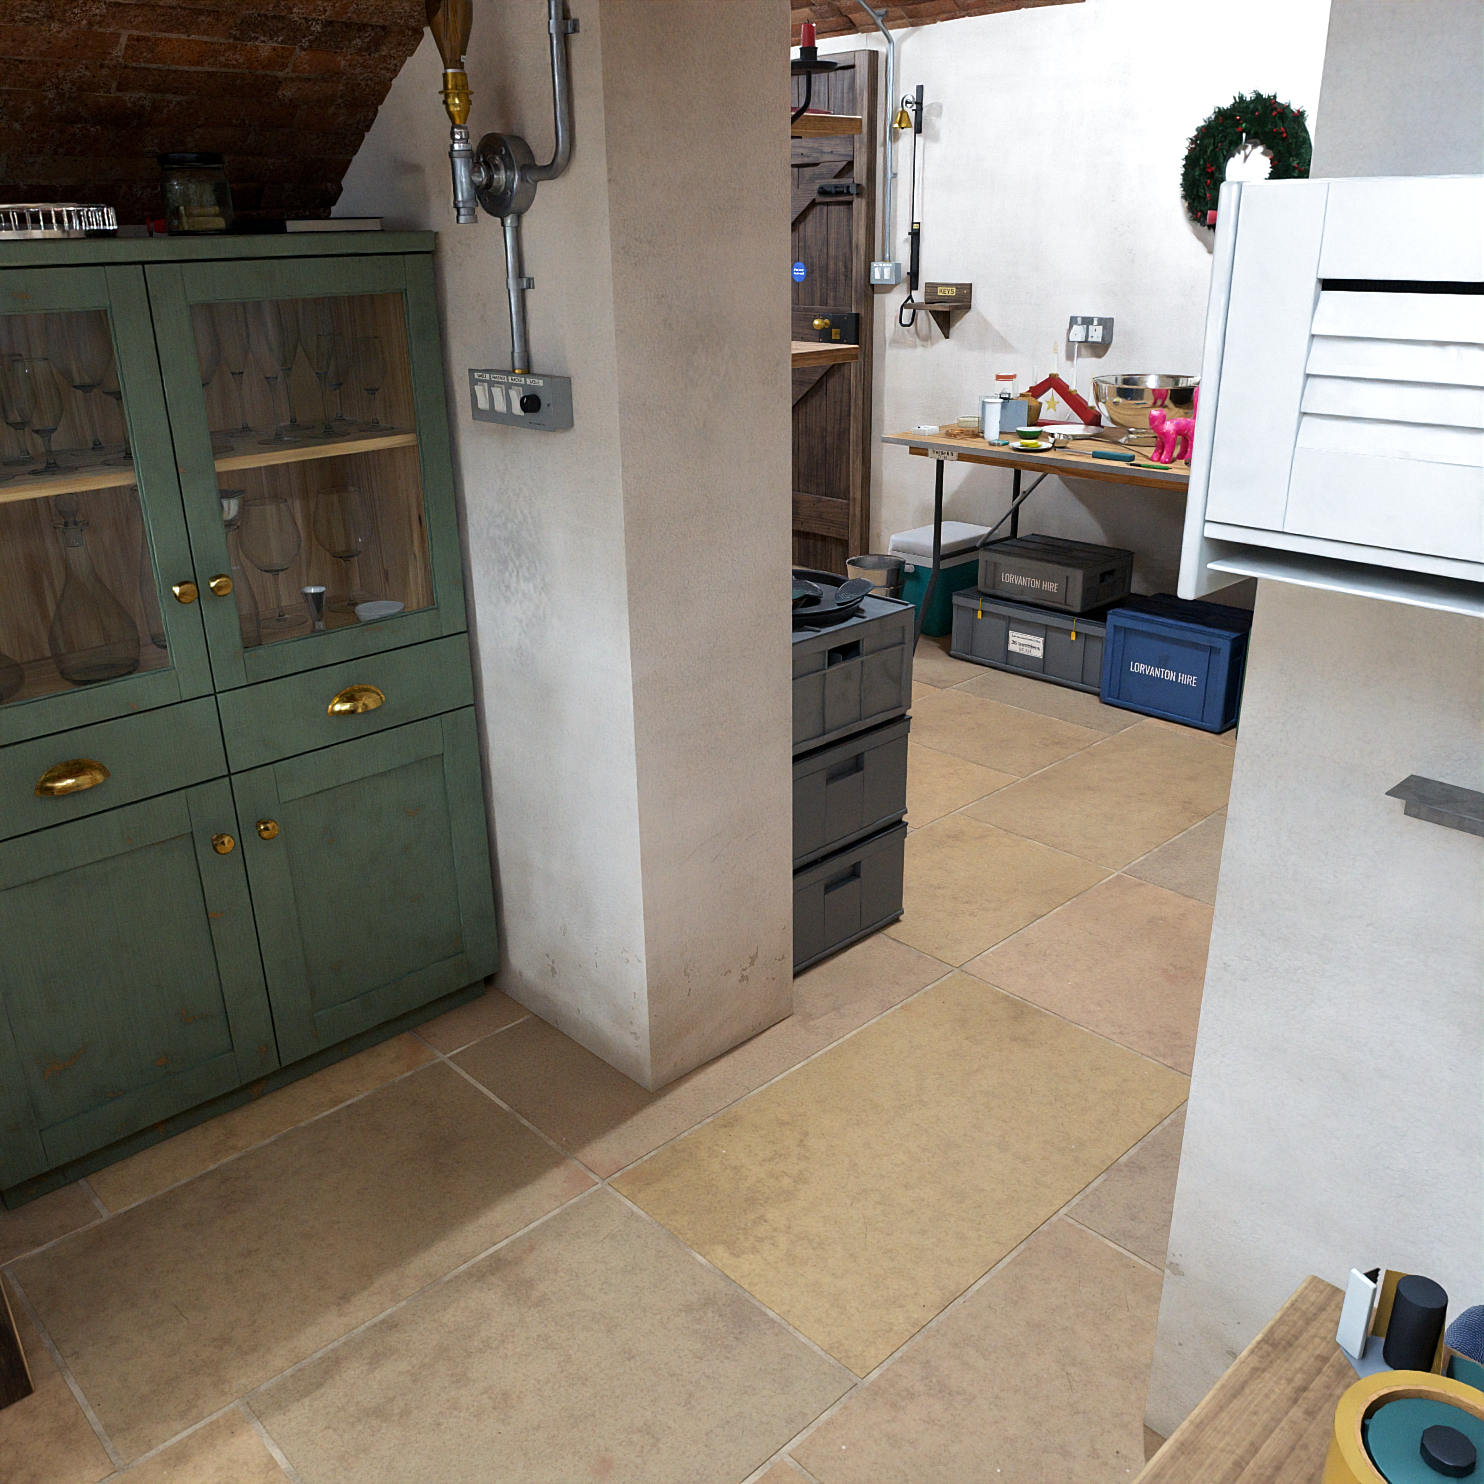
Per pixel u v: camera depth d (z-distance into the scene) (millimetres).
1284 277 892
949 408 4957
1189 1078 2286
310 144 2088
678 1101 2250
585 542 1982
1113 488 4542
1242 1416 696
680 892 2188
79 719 1851
